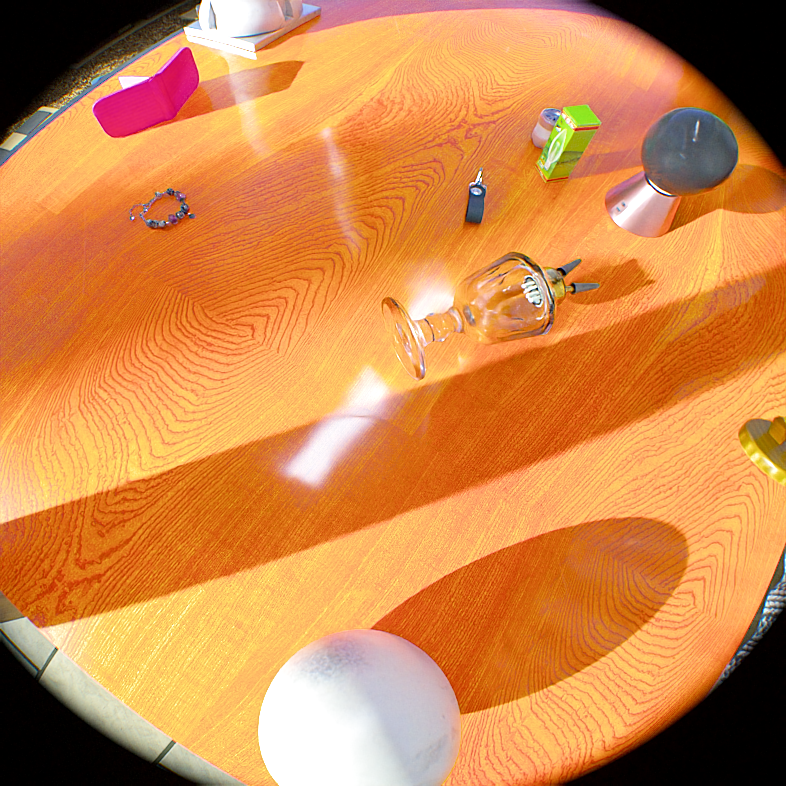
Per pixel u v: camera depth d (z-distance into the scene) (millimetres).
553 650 379
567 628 385
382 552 404
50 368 448
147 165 546
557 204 547
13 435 422
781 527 420
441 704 263
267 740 247
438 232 523
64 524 397
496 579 399
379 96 602
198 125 573
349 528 409
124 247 501
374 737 229
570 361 474
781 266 540
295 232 515
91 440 425
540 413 454
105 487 411
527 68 646
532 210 541
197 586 386
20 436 423
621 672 371
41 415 431
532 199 547
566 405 458
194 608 380
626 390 466
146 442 428
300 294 488
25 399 436
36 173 542
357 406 448
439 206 536
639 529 418
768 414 464
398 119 586
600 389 465
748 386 474
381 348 470
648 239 536
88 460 419
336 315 481
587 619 388
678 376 474
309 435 437
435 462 433
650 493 430
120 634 367
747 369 482
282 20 623
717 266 529
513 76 635
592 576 402
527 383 464
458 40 665
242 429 436
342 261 504
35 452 418
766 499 430
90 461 418
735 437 453
